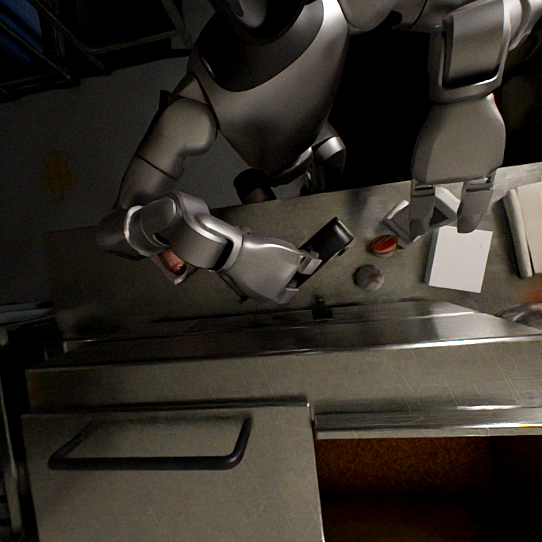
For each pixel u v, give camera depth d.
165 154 0.369
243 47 0.316
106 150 1.566
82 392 0.349
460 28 0.240
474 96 0.262
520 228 0.491
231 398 0.322
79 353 0.403
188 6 1.452
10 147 1.647
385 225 0.542
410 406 0.296
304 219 0.562
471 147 0.288
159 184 0.386
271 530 0.313
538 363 0.276
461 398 0.288
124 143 1.549
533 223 0.489
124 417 0.328
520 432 0.255
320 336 0.354
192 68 0.350
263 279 0.341
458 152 0.294
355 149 1.387
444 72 0.262
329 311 0.477
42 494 0.352
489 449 0.382
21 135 1.632
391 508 0.380
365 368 0.299
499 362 0.281
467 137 0.284
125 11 1.326
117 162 1.562
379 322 0.391
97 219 1.601
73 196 1.612
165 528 0.331
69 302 0.647
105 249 0.381
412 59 1.325
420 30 0.361
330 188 1.415
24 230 1.671
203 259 0.296
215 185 1.495
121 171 1.562
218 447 0.315
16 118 1.629
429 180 0.321
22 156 1.640
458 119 0.278
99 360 0.357
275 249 0.326
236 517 0.317
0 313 1.004
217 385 0.324
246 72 0.332
